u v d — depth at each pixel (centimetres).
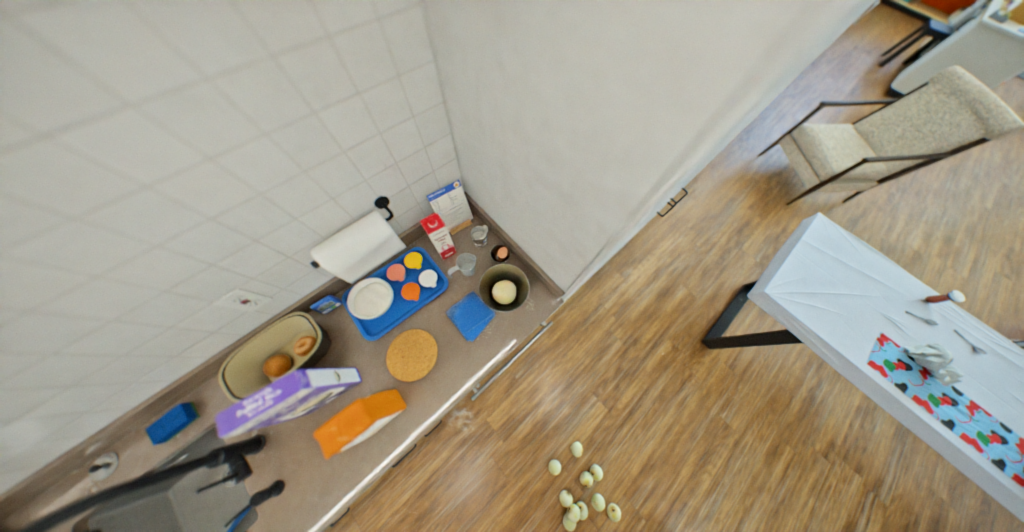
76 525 71.8
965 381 117.3
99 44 33.3
